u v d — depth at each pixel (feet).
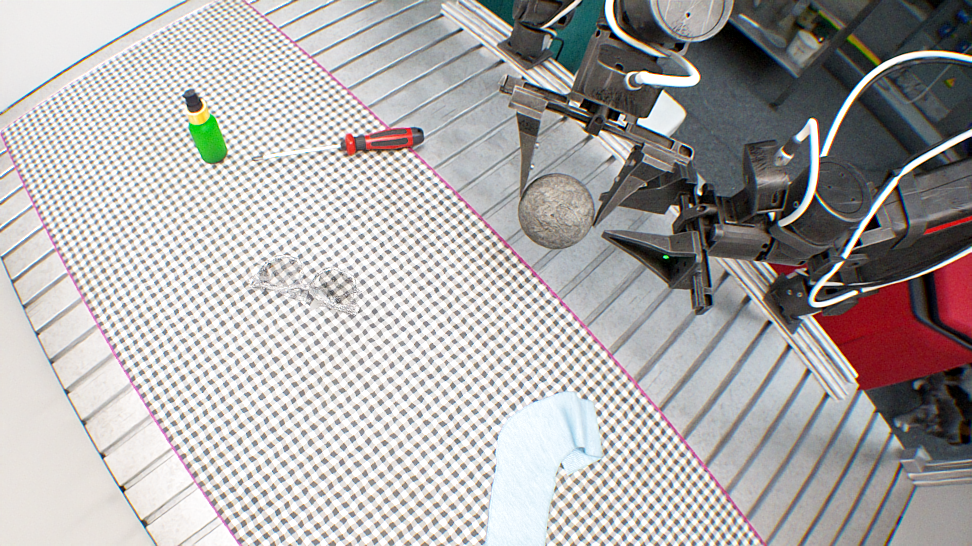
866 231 1.060
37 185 2.161
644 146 1.144
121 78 2.387
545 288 1.993
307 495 1.721
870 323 2.995
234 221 2.086
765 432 1.783
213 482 1.731
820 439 1.764
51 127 2.284
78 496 1.394
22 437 1.312
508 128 2.272
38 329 1.925
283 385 1.854
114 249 2.042
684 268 1.220
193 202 2.118
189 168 2.180
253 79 2.364
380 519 1.695
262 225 2.079
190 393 1.839
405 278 2.002
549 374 1.872
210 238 2.058
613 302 1.977
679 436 1.784
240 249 2.041
